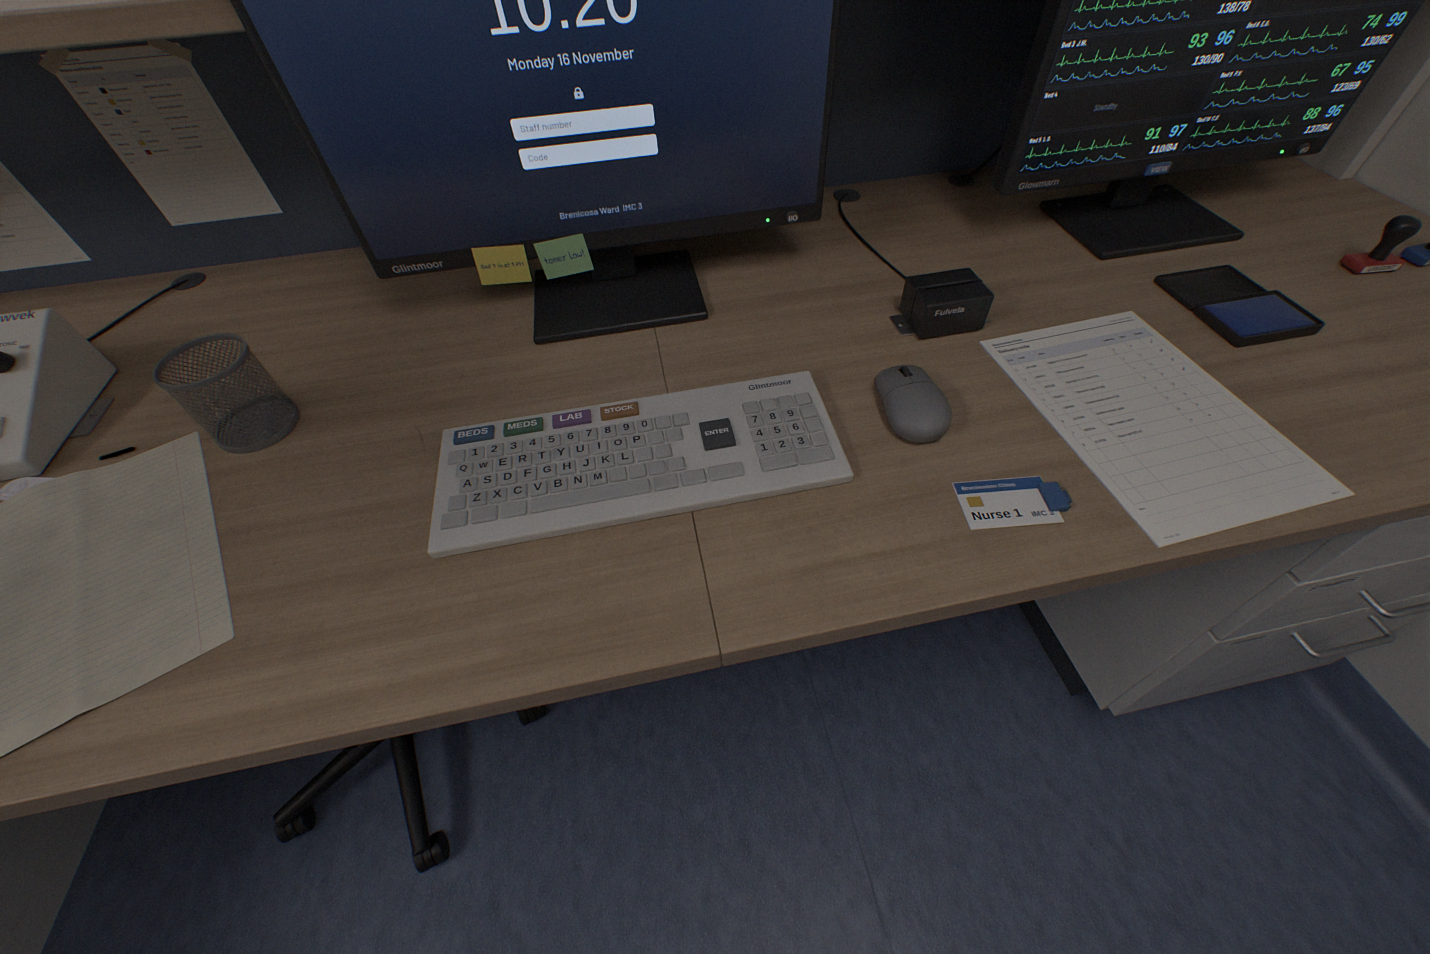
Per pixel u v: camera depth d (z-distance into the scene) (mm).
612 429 610
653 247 884
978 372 678
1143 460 582
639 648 475
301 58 541
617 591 509
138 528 568
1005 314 748
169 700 460
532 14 551
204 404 579
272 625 499
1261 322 698
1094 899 948
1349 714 1095
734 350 718
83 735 445
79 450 643
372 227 661
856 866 987
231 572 535
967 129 971
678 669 476
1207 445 592
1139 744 1095
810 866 990
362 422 657
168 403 689
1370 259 773
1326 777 1050
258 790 1094
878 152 969
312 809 1059
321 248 905
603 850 1014
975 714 1139
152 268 878
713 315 767
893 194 969
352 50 544
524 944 935
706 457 588
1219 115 768
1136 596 931
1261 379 655
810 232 897
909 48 864
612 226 716
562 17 557
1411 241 826
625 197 693
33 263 842
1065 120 732
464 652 478
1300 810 1019
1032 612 1237
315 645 486
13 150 745
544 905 967
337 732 440
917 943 920
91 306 829
